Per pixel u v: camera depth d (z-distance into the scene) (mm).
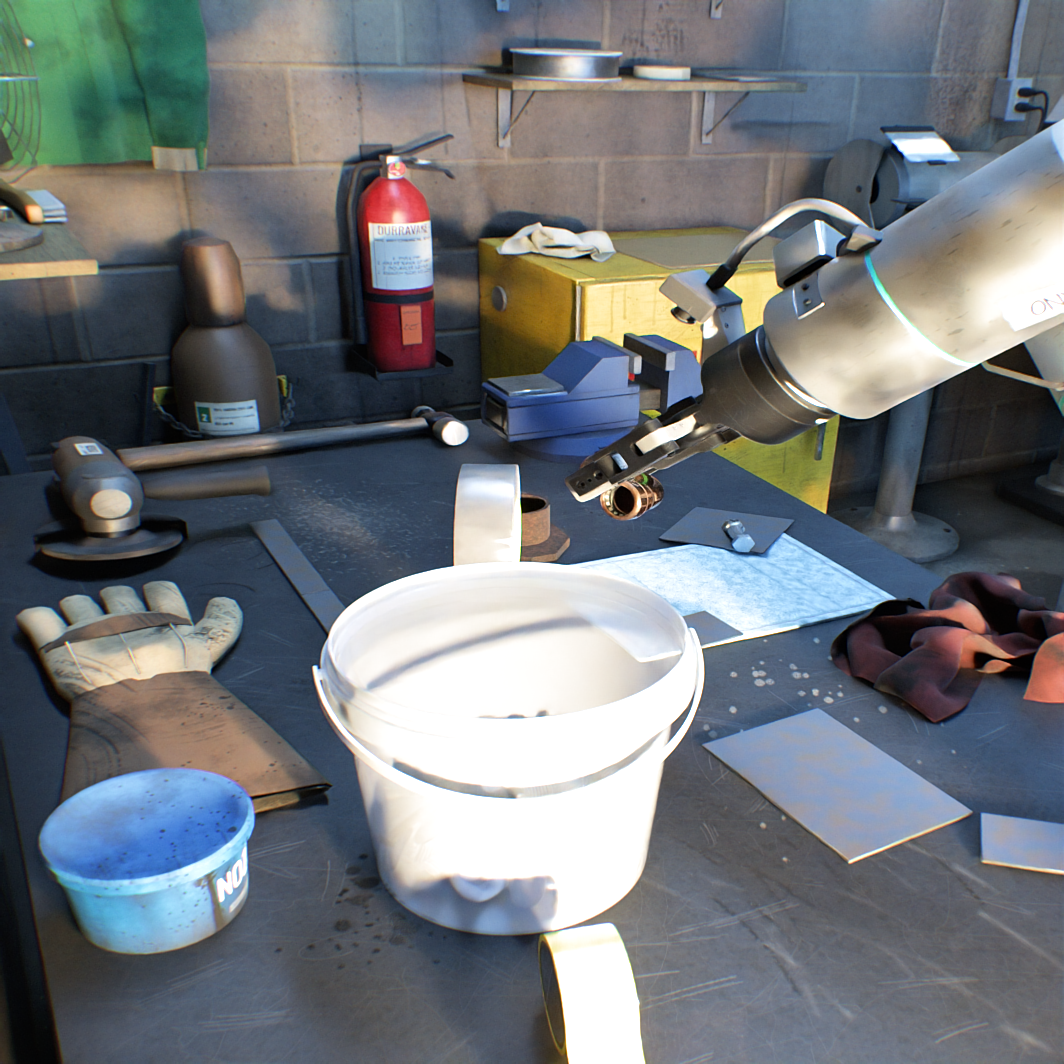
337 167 2300
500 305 2438
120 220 2171
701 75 2445
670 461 734
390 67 2256
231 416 2243
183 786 693
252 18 2109
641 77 2344
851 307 625
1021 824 782
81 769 776
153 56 2000
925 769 843
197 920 655
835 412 699
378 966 654
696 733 875
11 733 845
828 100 2714
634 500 757
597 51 2290
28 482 1274
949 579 1062
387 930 679
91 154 2026
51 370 2242
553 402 1364
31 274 1298
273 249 2318
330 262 2380
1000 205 573
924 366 632
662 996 641
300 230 2324
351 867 726
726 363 693
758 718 896
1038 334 664
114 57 1987
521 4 2305
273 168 2248
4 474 2294
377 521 1210
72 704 856
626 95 2490
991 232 576
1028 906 716
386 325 2362
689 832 769
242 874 680
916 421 2896
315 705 892
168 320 2294
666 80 2320
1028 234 567
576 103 2450
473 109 2362
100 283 2207
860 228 627
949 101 2863
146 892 620
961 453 3480
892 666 933
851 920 699
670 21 2456
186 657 905
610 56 2224
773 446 2501
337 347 2472
